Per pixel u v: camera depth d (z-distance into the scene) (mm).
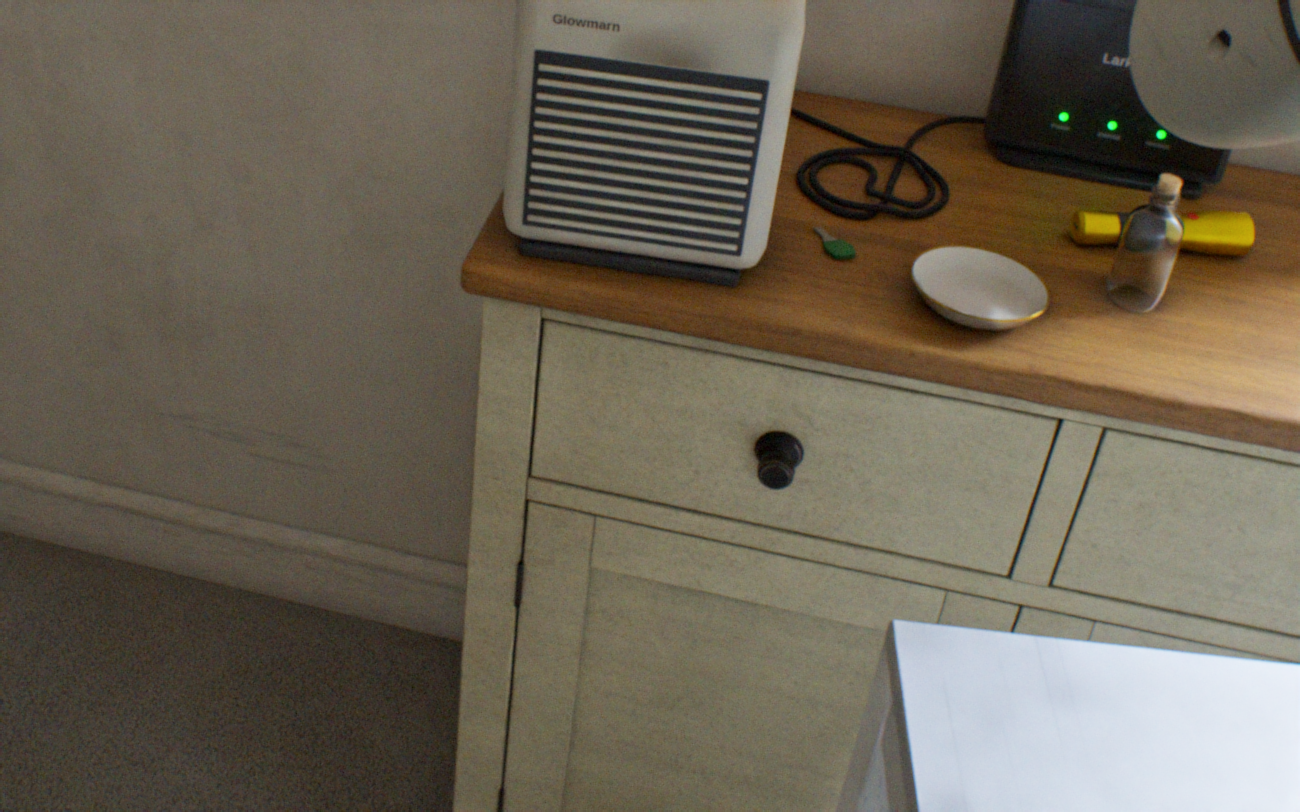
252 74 1466
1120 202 1179
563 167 993
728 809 1290
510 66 1392
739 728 1234
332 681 1720
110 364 1716
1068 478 1018
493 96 1413
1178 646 1069
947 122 1255
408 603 1777
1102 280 1072
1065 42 1169
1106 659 743
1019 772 678
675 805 1304
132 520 1823
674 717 1247
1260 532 1002
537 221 1018
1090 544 1042
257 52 1452
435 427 1642
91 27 1485
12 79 1542
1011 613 1091
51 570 1842
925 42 1280
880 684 763
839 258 1069
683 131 962
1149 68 583
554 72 959
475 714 1293
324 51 1433
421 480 1688
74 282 1665
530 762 1310
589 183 997
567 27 942
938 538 1072
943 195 1156
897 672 729
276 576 1810
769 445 1058
